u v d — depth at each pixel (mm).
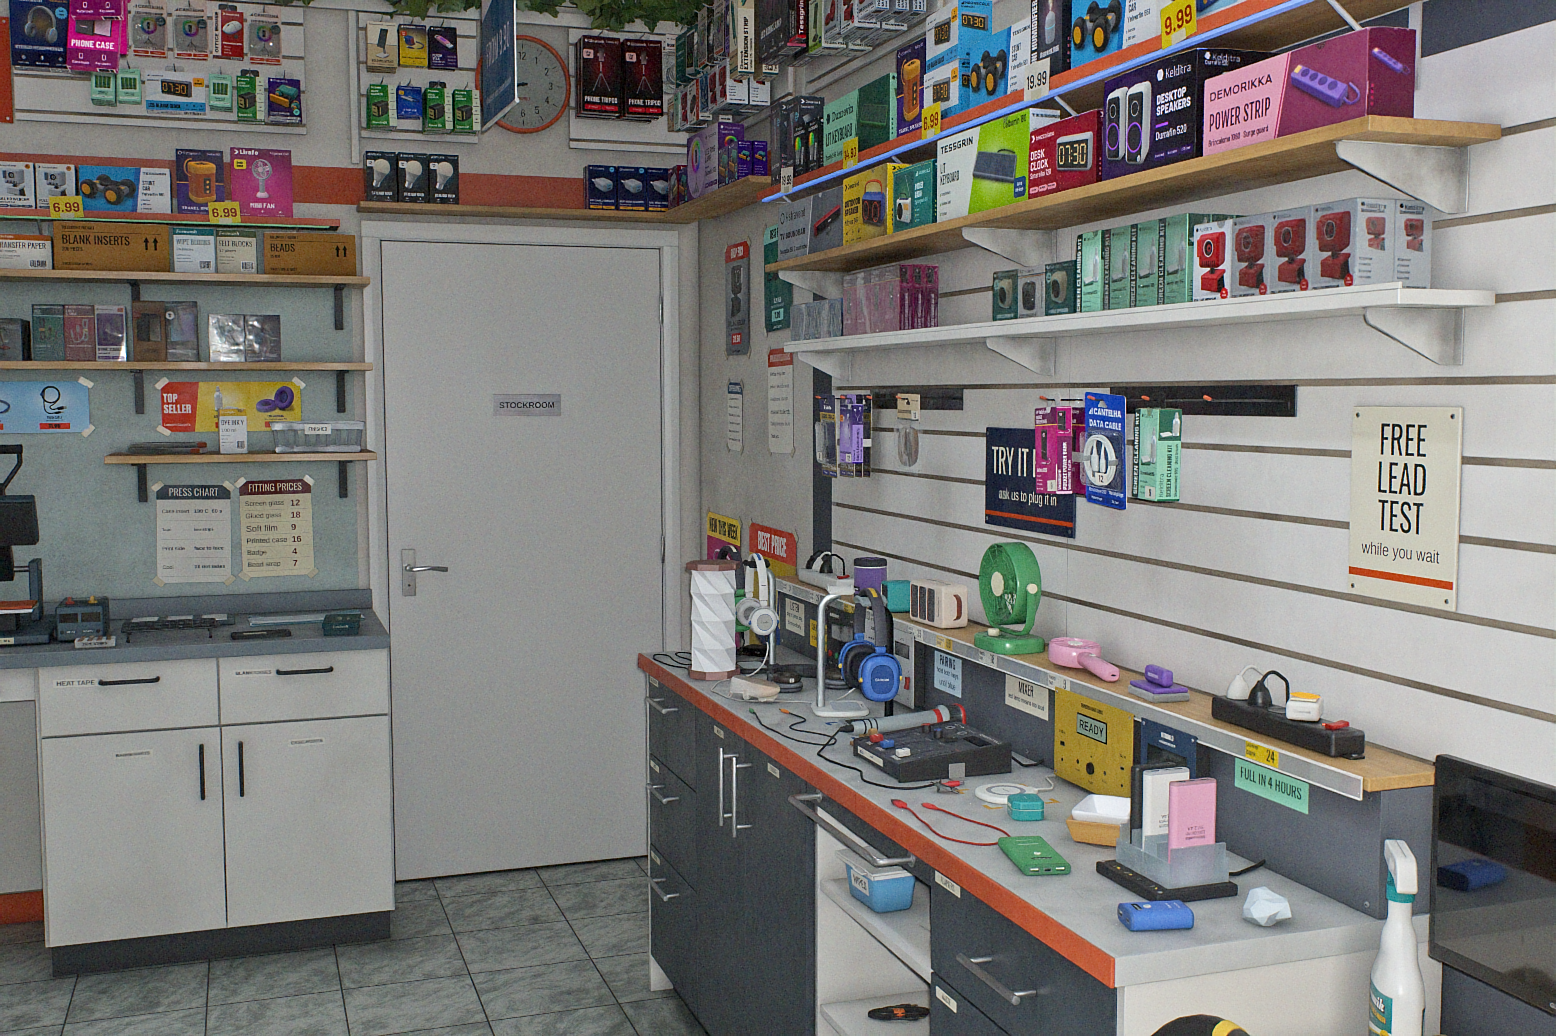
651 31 4935
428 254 4845
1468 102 1918
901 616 3354
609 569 5114
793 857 2955
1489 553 1907
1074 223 2776
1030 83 2613
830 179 3624
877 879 2672
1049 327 2623
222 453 4470
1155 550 2606
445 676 4963
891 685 2994
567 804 5128
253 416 4705
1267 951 1899
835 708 3231
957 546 3329
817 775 2754
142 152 4551
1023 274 2729
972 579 3265
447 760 4986
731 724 3236
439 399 4890
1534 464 1853
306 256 4537
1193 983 1871
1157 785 2095
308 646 4233
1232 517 2400
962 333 2939
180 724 4159
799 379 4238
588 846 5163
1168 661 2578
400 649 4909
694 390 5161
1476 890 1762
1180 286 2274
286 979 4146
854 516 3885
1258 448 2355
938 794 2575
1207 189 2318
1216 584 2445
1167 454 2337
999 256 3107
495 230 4892
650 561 5158
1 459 4489
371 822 4346
